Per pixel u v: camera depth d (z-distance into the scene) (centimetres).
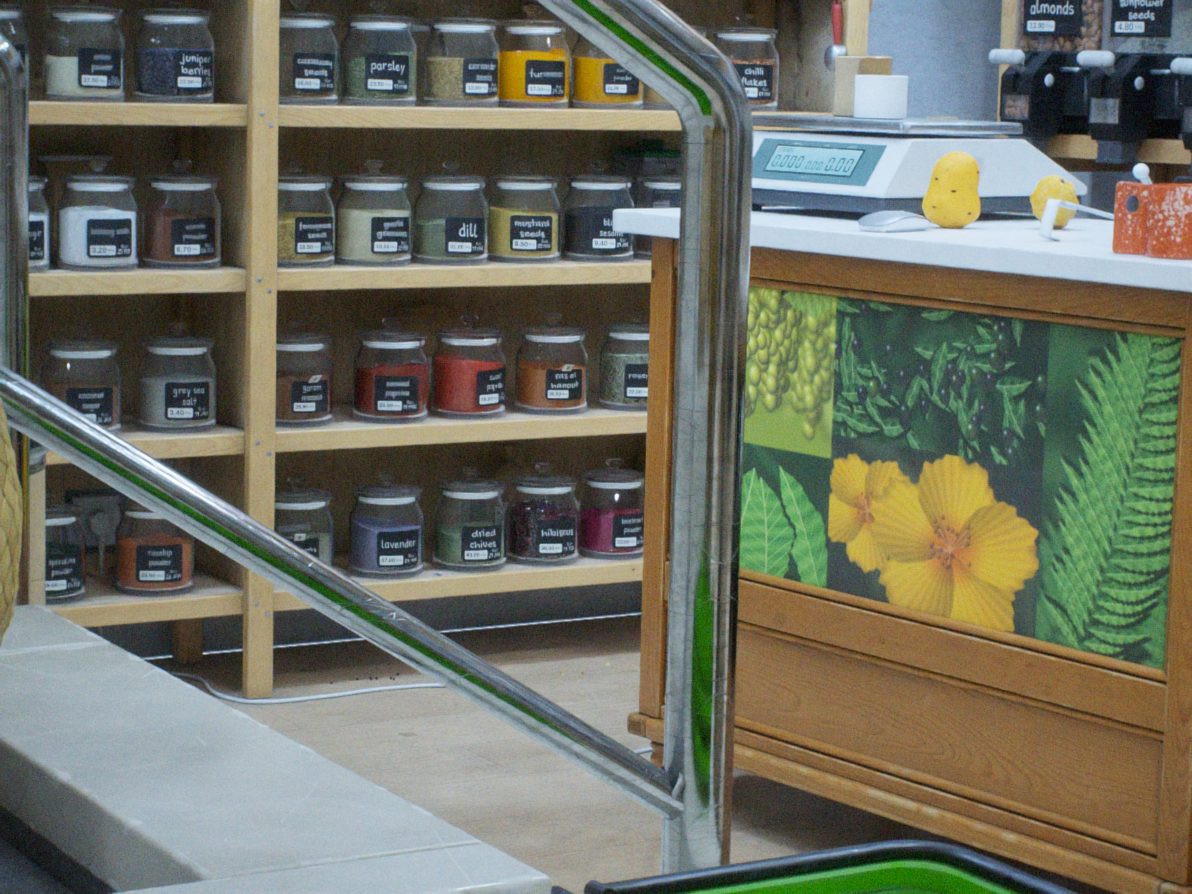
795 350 369.9
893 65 543.8
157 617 445.1
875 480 359.4
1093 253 324.2
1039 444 336.4
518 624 517.8
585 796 399.2
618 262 483.5
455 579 471.6
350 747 423.7
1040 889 146.2
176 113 435.8
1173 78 490.1
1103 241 347.1
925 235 349.9
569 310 510.7
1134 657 326.7
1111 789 330.7
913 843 153.9
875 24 540.4
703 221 165.9
